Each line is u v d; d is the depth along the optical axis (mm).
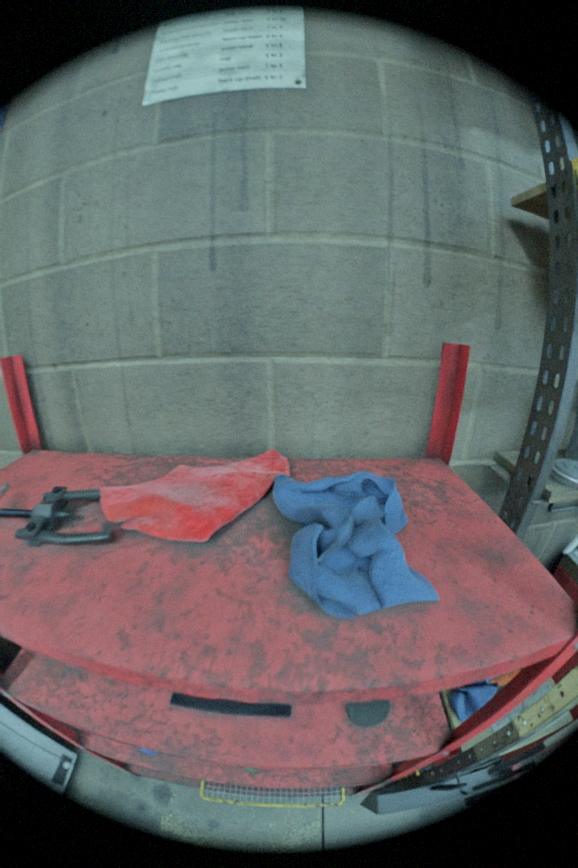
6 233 407
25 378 499
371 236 416
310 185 389
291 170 381
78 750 664
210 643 200
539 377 326
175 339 488
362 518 322
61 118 319
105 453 546
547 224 366
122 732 322
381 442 541
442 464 496
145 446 564
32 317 475
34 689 347
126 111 330
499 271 414
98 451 574
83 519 343
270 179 390
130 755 471
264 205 405
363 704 385
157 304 470
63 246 429
